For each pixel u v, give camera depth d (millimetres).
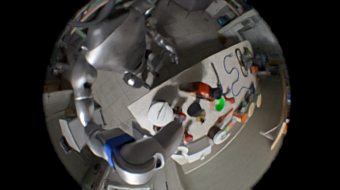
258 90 452
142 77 1188
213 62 379
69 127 303
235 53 399
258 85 488
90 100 137
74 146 299
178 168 438
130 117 1235
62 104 604
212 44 1280
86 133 100
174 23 1116
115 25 97
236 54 394
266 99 299
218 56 379
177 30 1149
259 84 479
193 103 369
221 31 1165
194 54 1255
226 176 176
